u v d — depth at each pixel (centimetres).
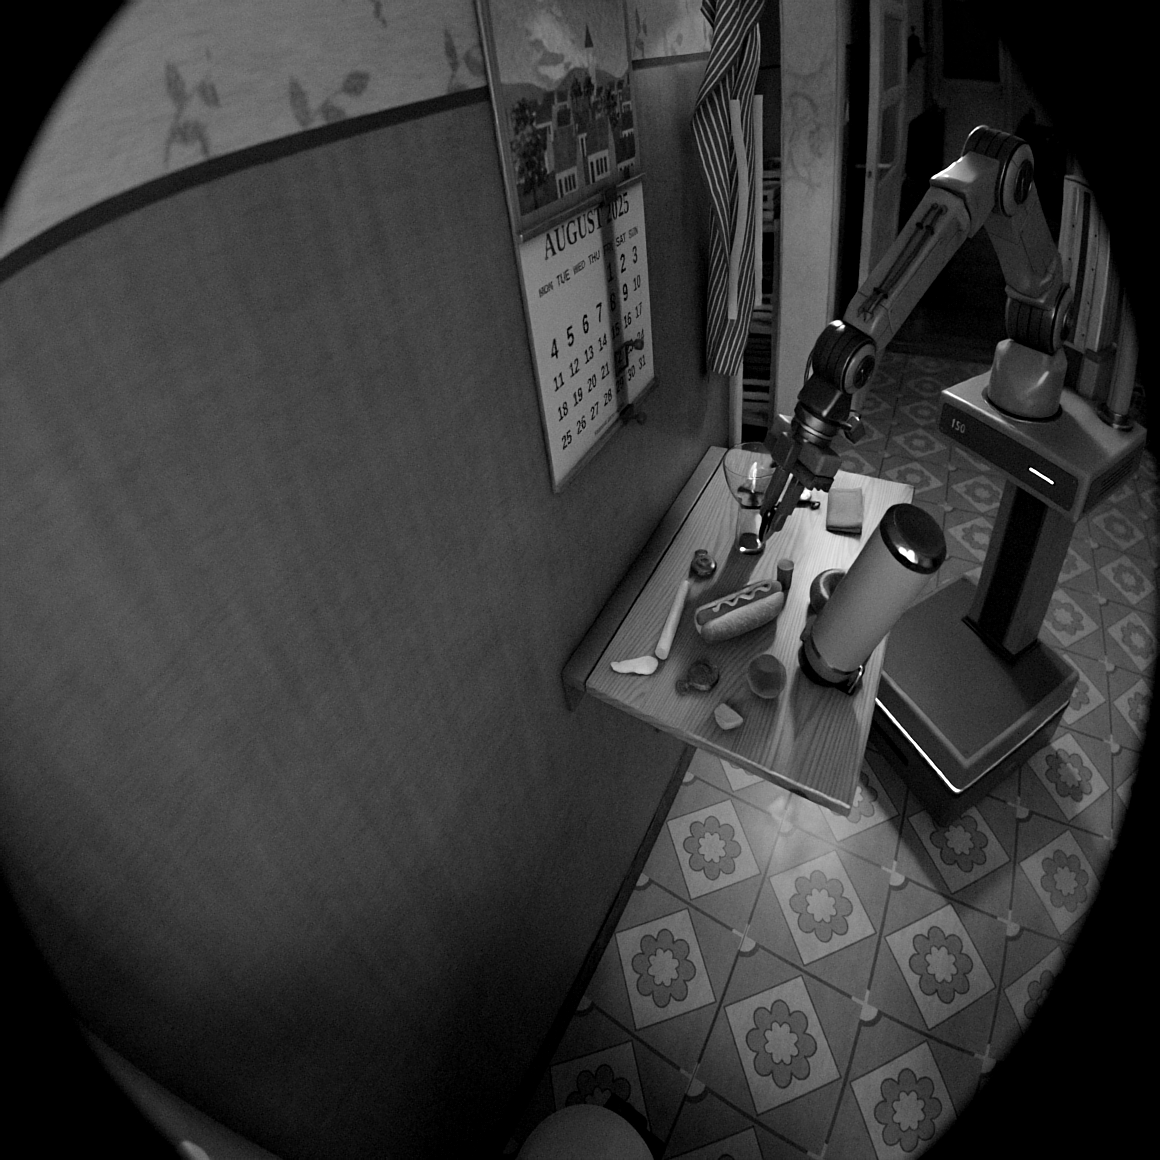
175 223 33.4
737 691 78.8
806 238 215.2
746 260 102.5
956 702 129.7
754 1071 106.9
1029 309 89.6
